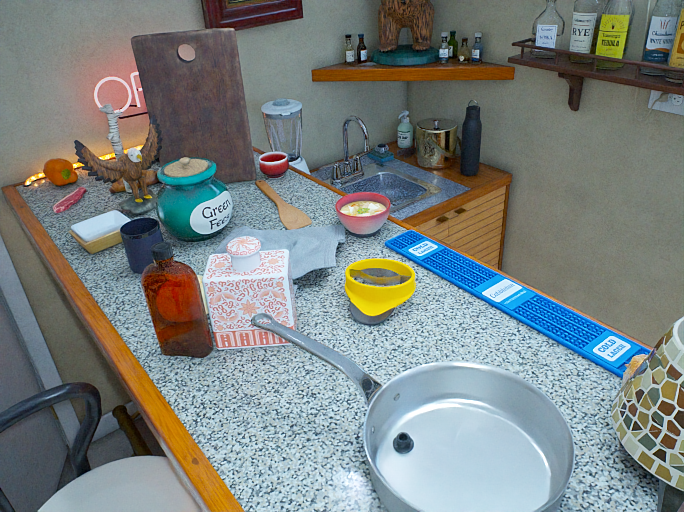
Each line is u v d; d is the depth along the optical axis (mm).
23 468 1803
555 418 751
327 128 2334
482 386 845
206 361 984
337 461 792
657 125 1715
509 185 2241
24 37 1580
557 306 1044
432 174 2253
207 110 1502
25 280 1833
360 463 787
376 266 1142
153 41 1404
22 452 1811
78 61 1684
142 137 1886
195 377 952
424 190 2158
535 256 2274
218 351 1005
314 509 732
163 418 874
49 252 1335
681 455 473
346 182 2230
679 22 1457
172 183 1255
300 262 1181
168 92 1469
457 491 738
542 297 1065
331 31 2169
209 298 950
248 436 839
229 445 827
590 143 1910
